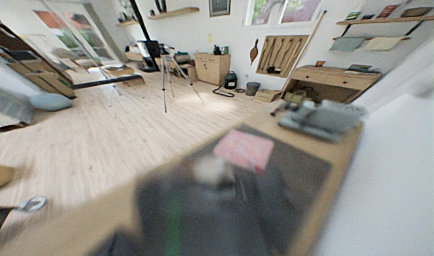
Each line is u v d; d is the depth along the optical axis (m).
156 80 3.420
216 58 2.374
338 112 0.381
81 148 1.344
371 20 1.094
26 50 2.323
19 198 0.930
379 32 1.186
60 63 4.441
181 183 0.088
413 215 0.165
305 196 0.293
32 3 3.627
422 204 0.168
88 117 1.870
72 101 2.357
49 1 3.767
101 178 1.053
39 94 2.068
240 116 1.828
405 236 0.155
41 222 0.806
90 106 2.172
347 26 1.243
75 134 1.543
